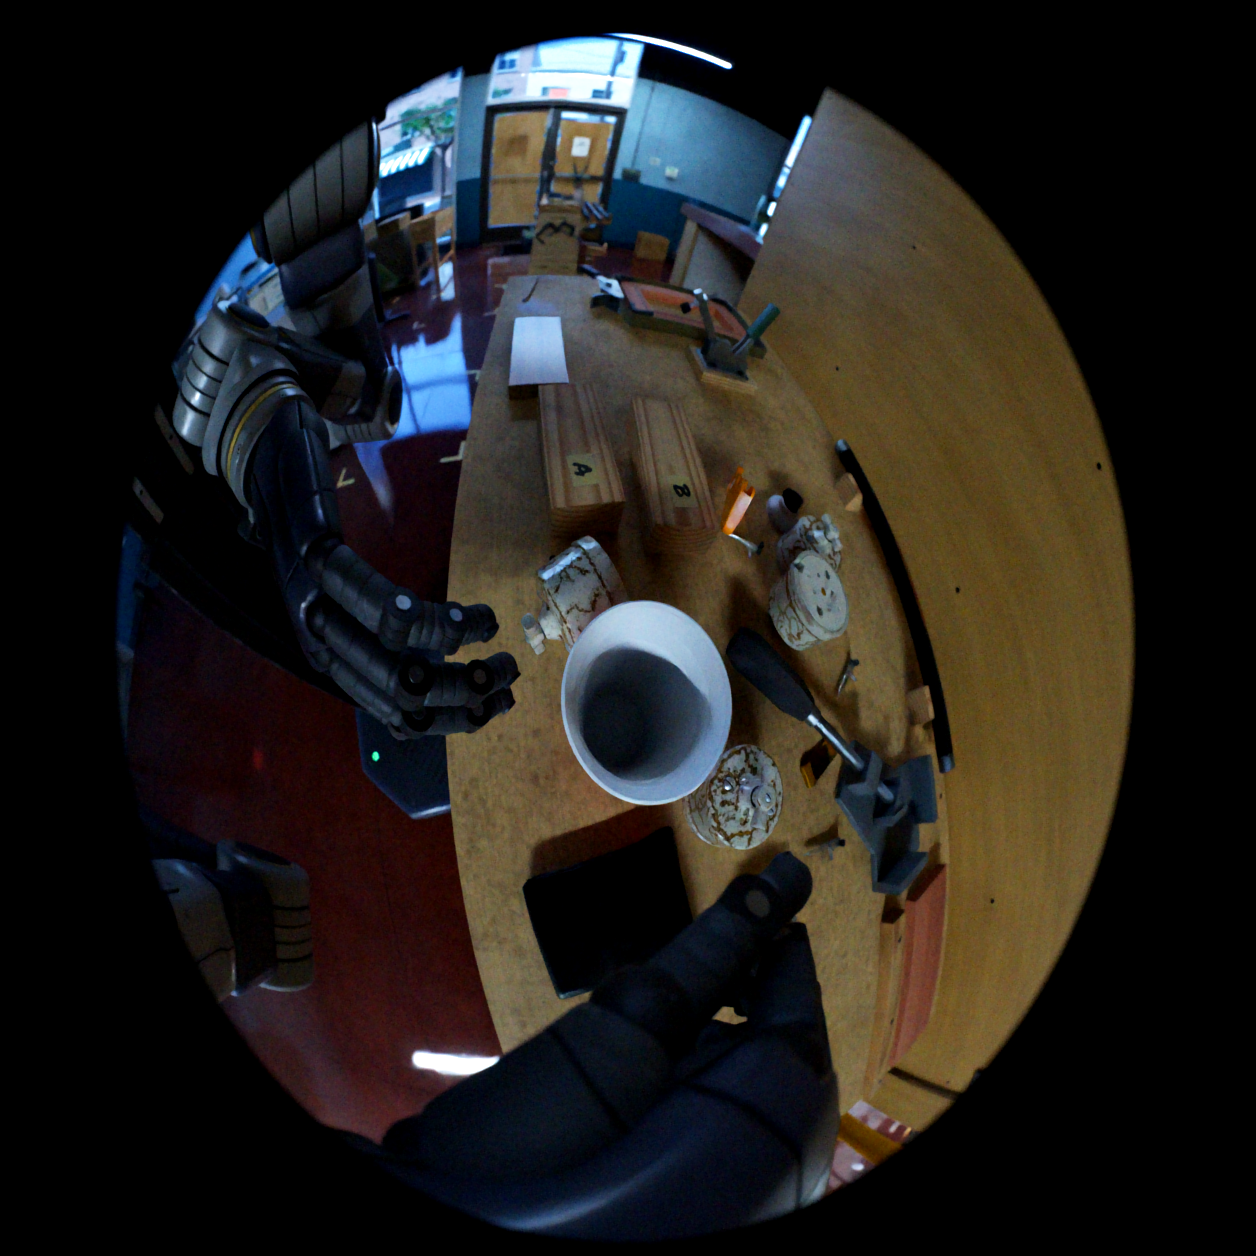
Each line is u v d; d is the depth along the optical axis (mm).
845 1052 160
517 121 1097
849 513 403
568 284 489
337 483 1185
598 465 268
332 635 84
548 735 230
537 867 199
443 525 1237
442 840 891
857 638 326
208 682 678
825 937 212
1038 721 153
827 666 302
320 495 74
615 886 193
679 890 200
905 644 351
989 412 172
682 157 1864
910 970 187
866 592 357
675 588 290
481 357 1661
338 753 870
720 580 303
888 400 337
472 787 206
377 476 1244
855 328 346
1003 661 215
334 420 230
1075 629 97
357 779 866
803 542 289
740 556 319
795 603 236
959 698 289
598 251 1420
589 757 140
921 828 269
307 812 756
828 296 370
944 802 290
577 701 160
